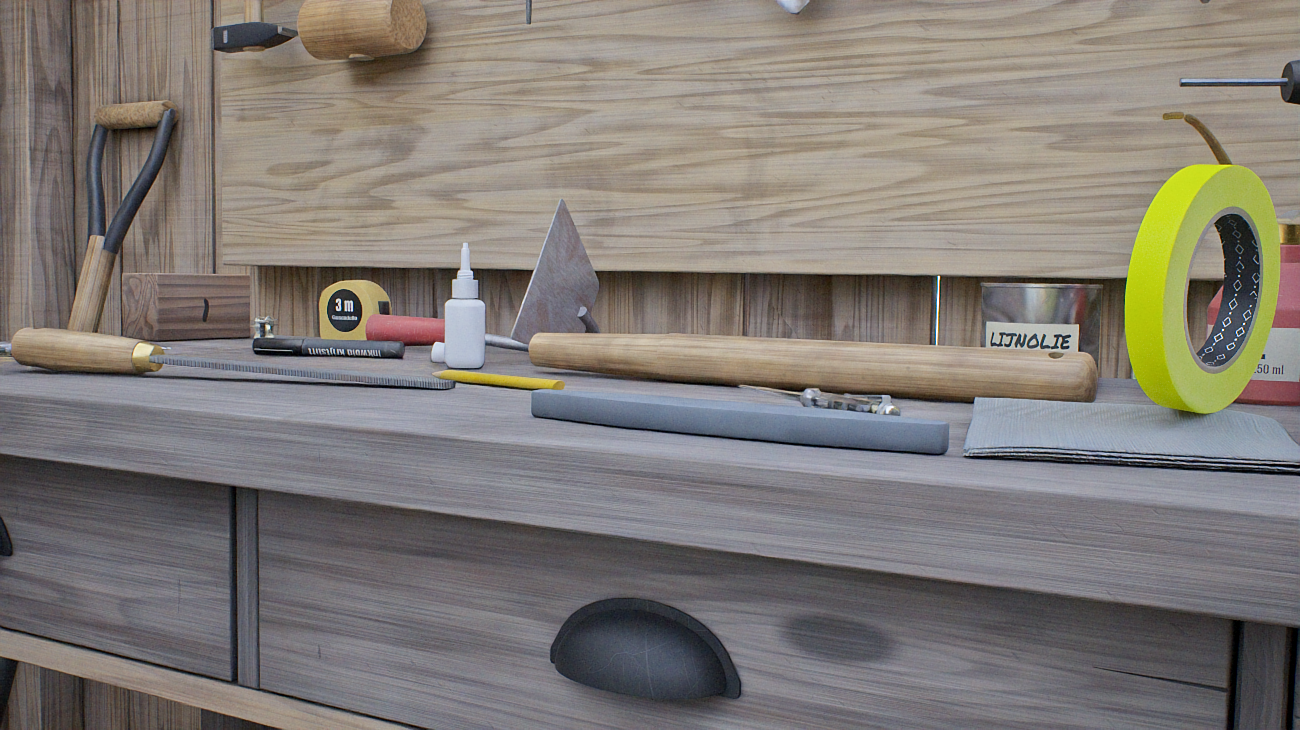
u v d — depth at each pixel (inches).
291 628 27.90
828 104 43.61
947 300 44.45
